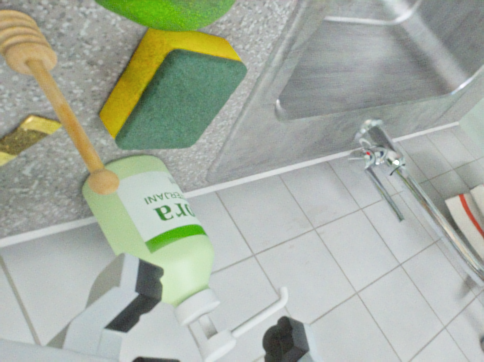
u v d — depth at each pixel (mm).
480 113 1135
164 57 286
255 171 560
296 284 515
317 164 664
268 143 519
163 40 285
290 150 574
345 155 714
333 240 587
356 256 592
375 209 672
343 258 577
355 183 684
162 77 288
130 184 373
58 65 279
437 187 802
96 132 344
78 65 286
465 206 701
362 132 656
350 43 691
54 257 405
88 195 380
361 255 598
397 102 675
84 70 292
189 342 417
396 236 659
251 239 519
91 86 305
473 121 1083
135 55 299
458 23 780
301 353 187
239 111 431
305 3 353
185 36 298
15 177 338
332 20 695
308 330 198
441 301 626
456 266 692
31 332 366
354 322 526
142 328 405
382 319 551
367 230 634
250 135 478
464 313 637
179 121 334
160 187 383
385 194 596
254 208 549
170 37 287
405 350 542
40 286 387
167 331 413
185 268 359
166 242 357
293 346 183
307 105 544
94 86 307
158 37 286
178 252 357
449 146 921
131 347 392
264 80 406
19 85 277
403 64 758
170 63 282
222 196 535
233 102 413
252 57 375
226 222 516
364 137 657
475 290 681
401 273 618
